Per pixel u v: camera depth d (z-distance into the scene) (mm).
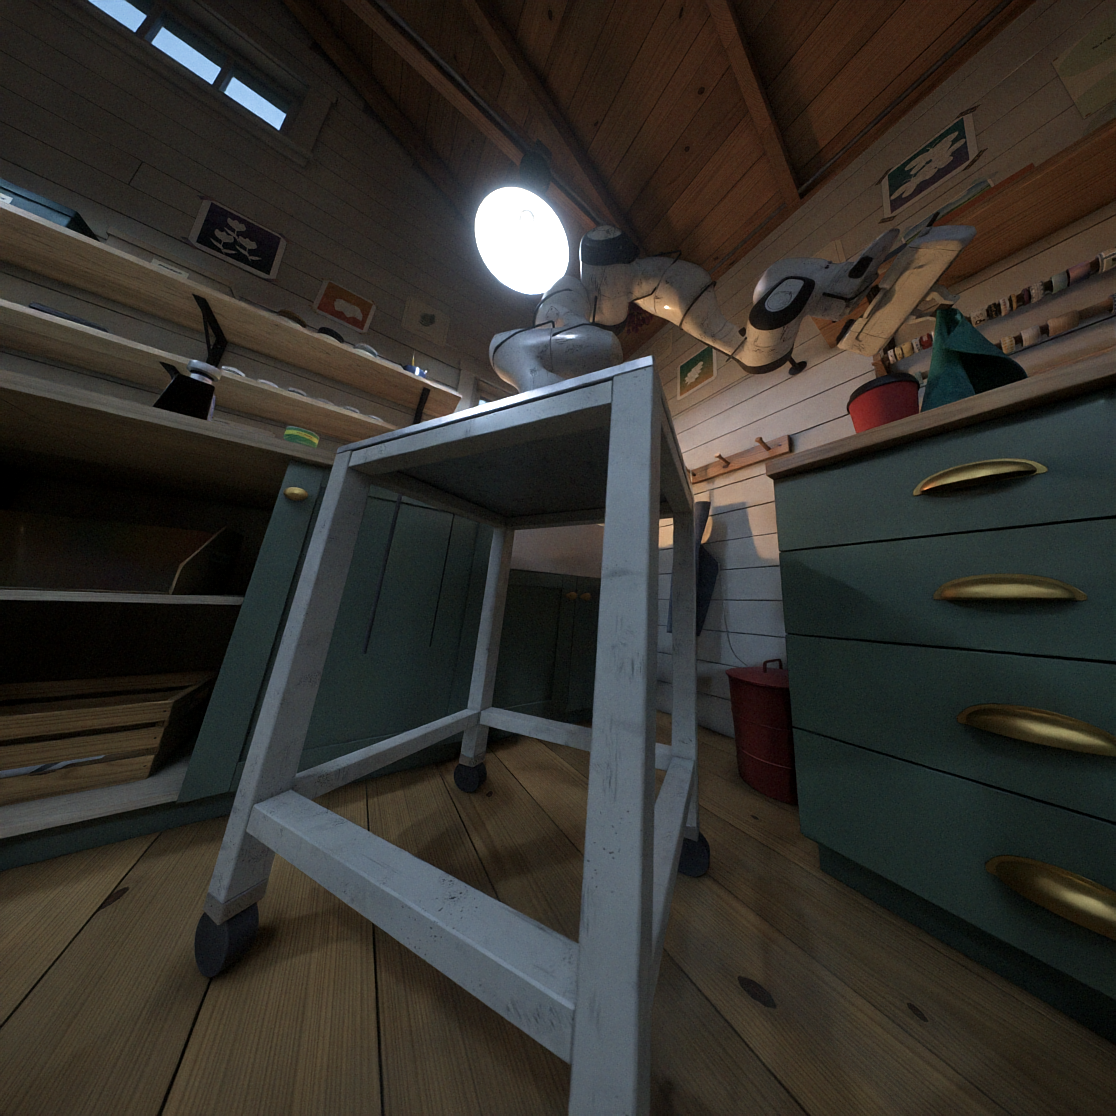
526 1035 278
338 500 423
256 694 534
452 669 732
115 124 926
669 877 268
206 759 491
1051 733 295
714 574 1098
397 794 612
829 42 922
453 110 1361
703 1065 265
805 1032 288
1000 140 730
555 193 1128
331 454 629
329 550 412
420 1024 283
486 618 703
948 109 822
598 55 1100
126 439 555
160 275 796
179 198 985
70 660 747
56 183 846
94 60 919
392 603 679
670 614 1022
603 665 218
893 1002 313
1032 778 312
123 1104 233
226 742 506
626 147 1247
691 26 987
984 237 649
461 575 776
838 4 875
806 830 442
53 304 813
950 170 792
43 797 453
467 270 1577
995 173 724
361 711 620
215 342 981
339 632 617
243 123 1102
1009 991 326
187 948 336
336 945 344
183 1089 241
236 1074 250
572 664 970
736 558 1046
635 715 201
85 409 465
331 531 414
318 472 629
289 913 377
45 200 712
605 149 1275
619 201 1384
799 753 466
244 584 939
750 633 962
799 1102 247
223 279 877
